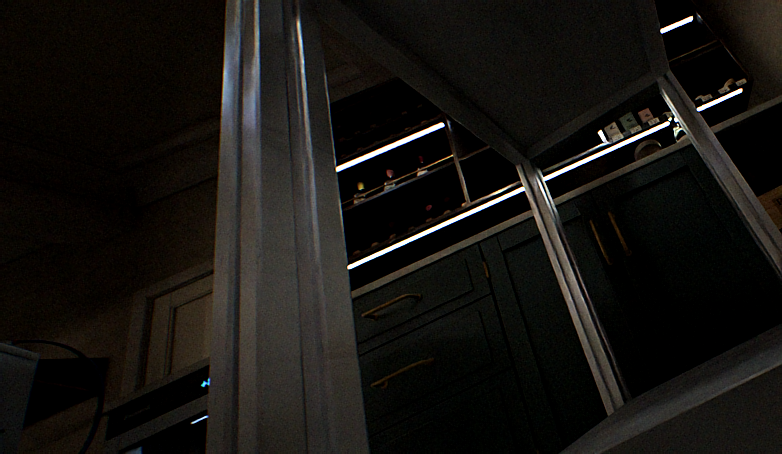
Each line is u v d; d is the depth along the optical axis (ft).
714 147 1.749
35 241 5.603
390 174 4.851
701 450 0.512
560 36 1.573
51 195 4.928
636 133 4.225
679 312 2.389
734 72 4.685
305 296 0.564
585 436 0.873
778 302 2.329
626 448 0.542
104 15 4.146
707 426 0.519
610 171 4.769
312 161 0.683
